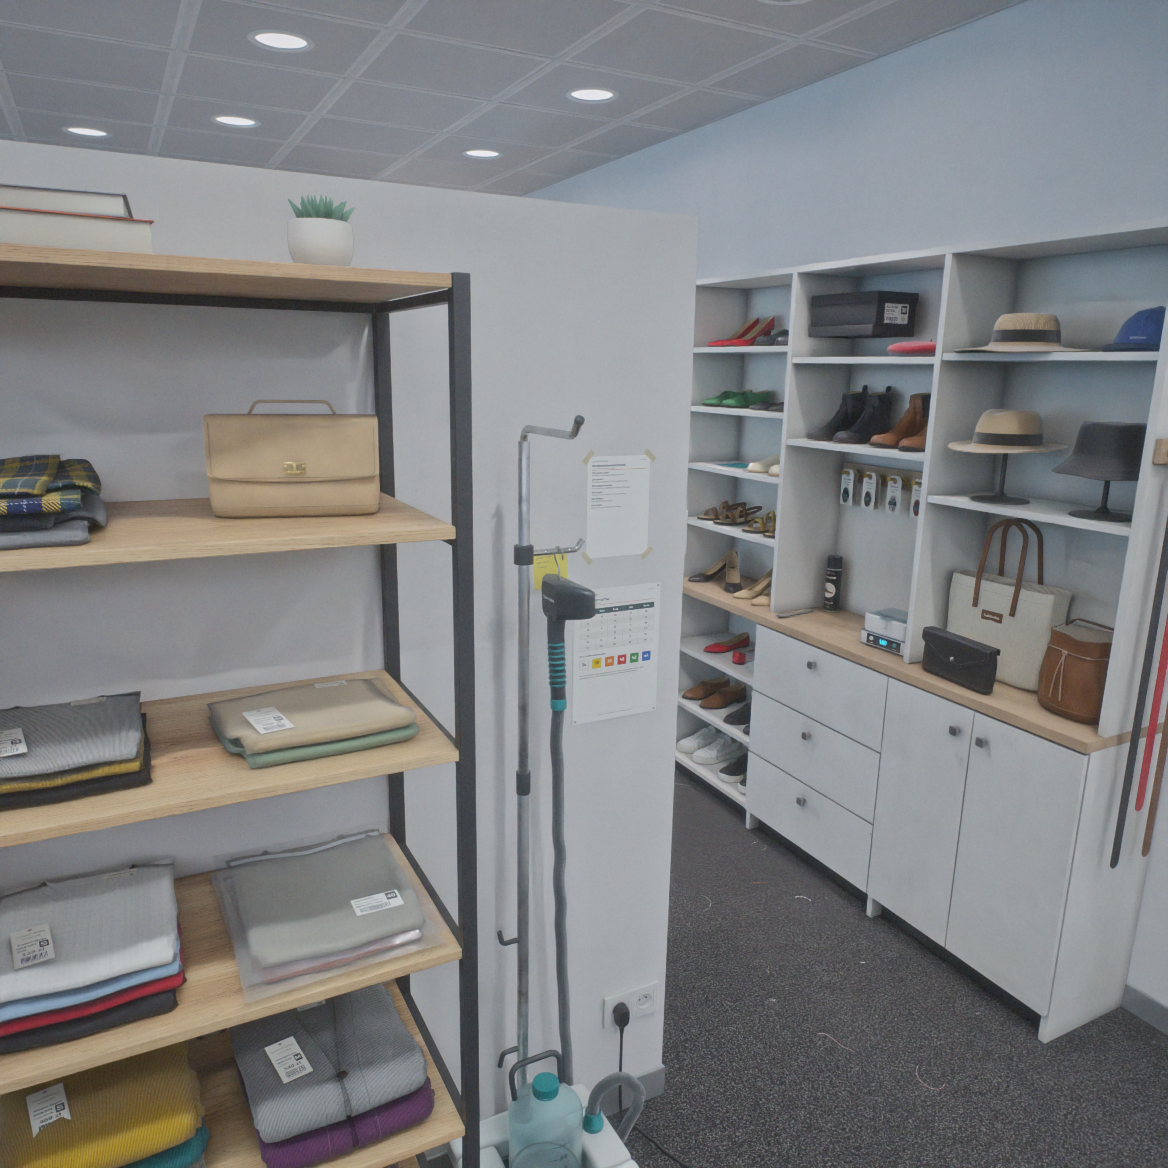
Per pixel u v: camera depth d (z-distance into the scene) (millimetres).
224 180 1420
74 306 1364
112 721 1309
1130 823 2460
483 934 1954
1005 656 2685
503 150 4582
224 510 1291
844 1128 2209
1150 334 2218
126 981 1252
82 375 1388
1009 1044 2496
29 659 1438
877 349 3249
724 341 3716
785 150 3593
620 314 1787
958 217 2910
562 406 1772
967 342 2693
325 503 1323
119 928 1339
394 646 1687
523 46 3090
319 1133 1434
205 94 3713
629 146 4454
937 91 2937
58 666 1459
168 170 1382
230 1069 1625
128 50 3200
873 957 2857
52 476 1191
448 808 1847
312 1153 1415
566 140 4357
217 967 1378
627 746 2025
